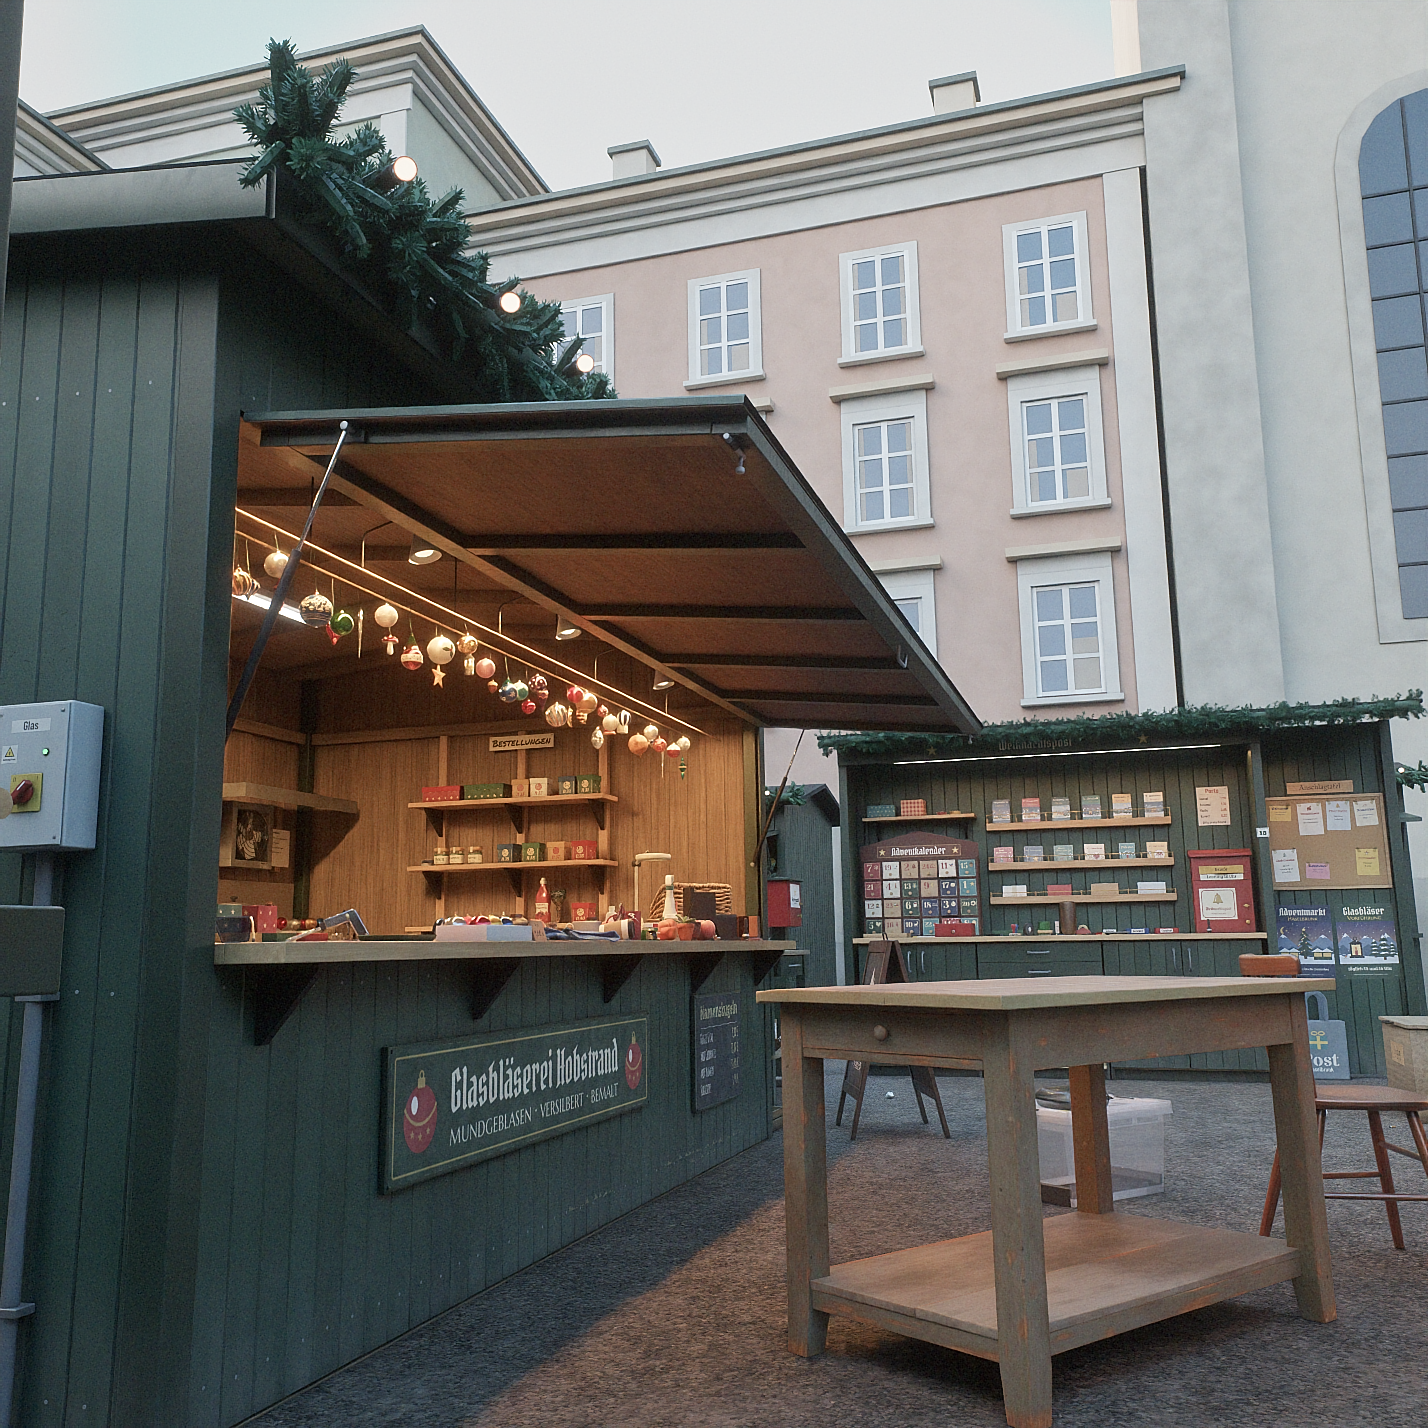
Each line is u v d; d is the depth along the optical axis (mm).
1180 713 8393
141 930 2499
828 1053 2926
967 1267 3008
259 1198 2626
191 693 2543
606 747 6665
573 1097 4026
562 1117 3942
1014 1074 2544
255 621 6178
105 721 2600
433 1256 3235
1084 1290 2797
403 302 2857
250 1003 2635
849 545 3269
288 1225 2707
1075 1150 3650
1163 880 9116
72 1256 2429
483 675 4116
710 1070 5305
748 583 3707
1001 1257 2518
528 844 6526
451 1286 3309
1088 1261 3054
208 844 2535
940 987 2961
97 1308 2396
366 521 4948
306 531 2649
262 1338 2610
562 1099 3950
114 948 2509
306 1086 2792
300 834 7096
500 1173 3591
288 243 2786
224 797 6567
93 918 2534
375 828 7032
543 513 3191
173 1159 2395
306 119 2398
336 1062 2899
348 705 7202
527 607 6214
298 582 5734
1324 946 8756
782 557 3404
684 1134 5021
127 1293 2376
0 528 2759
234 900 6305
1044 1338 2489
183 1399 2386
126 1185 2423
